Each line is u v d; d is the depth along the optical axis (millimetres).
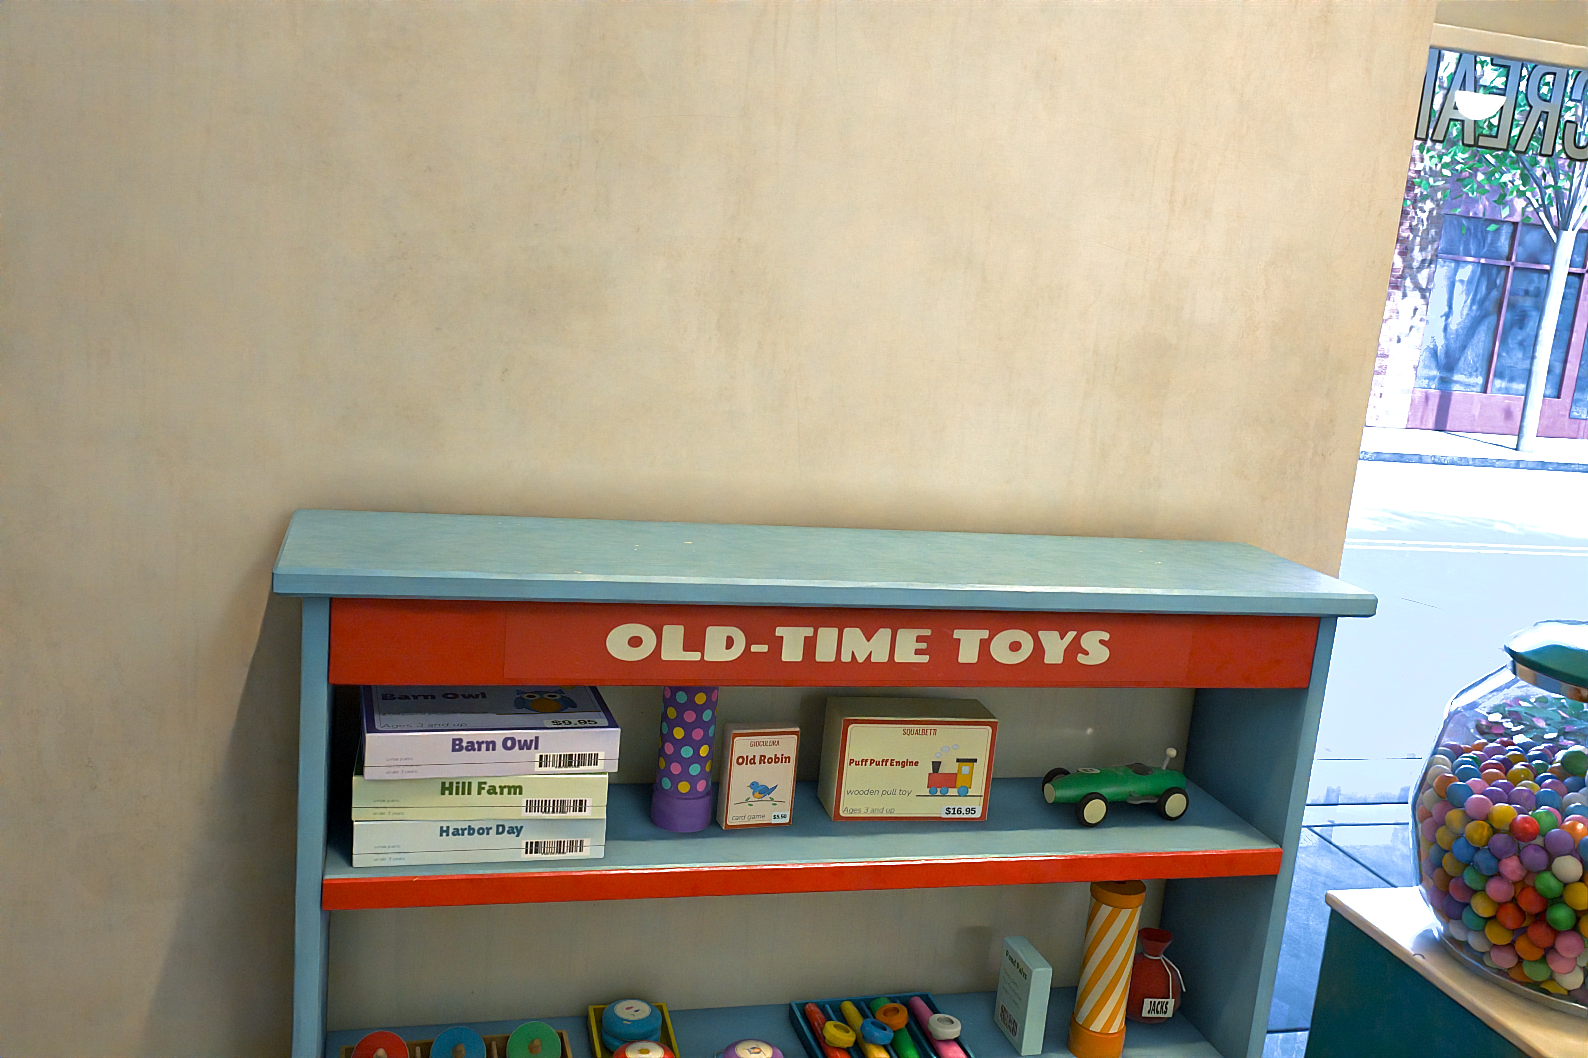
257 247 1178
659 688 1319
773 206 1283
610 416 1285
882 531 1342
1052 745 1442
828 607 1153
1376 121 1423
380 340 1219
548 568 1081
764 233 1286
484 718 1139
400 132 1188
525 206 1227
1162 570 1282
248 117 1155
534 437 1271
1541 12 1558
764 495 1339
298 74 1158
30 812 1227
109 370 1169
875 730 1273
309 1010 1111
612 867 1153
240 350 1192
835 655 1163
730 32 1240
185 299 1172
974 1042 1384
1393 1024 1392
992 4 1296
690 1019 1378
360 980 1304
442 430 1249
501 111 1205
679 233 1266
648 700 1319
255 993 1314
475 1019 1342
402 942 1307
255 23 1142
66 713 1217
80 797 1235
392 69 1176
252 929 1300
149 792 1250
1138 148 1362
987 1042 1386
